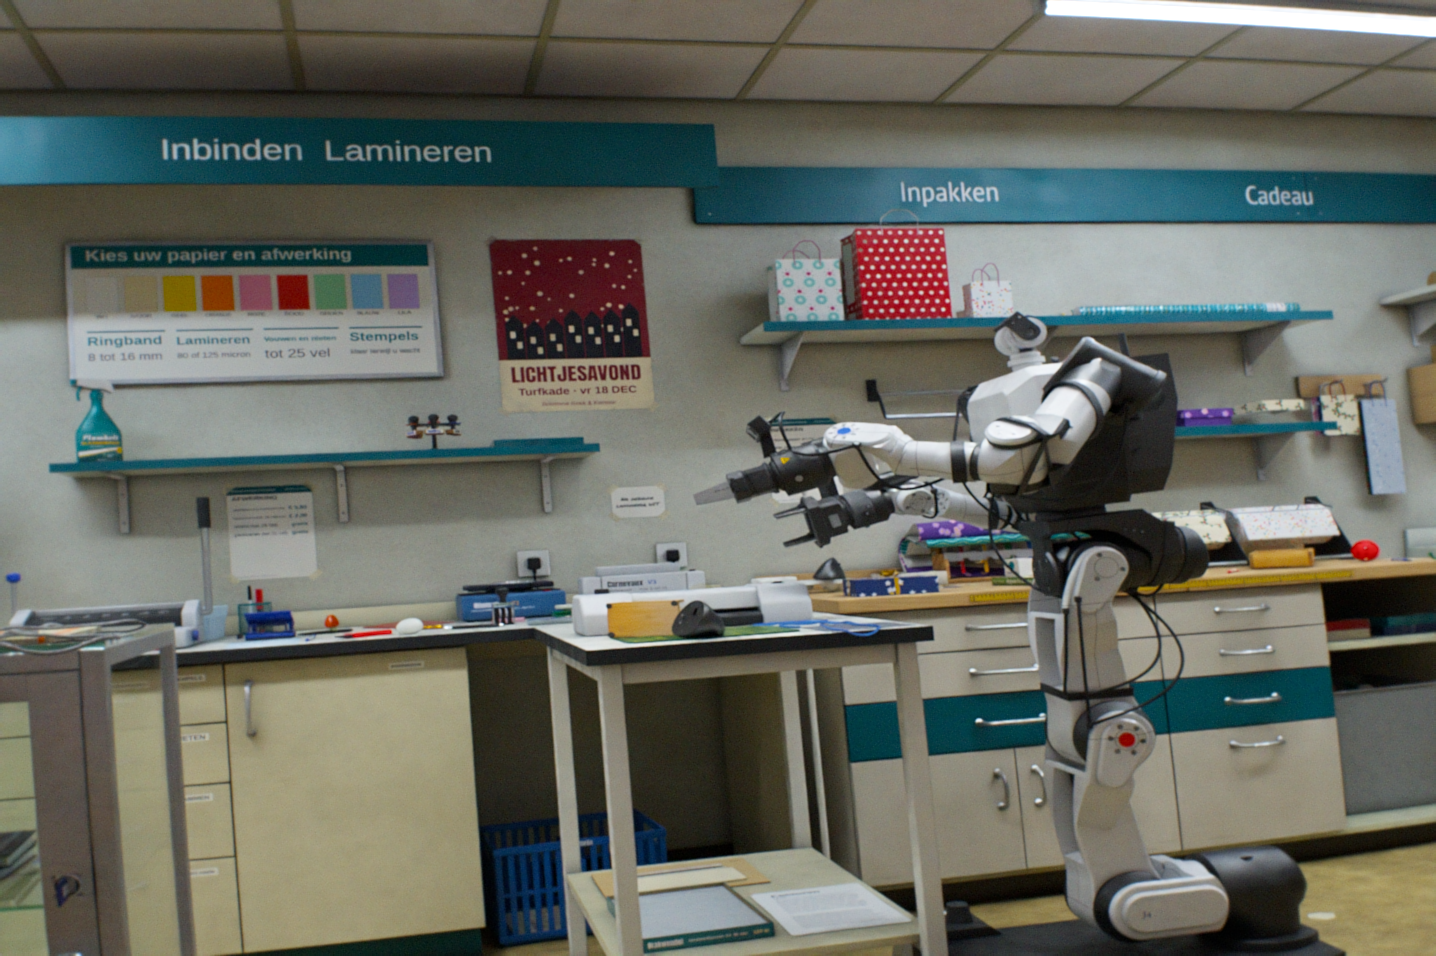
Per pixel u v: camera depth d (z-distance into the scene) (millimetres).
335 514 3639
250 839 2902
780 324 3684
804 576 3887
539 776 3693
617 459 3819
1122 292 4213
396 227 3745
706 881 2752
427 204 3769
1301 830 3381
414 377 3713
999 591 3241
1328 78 4070
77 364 3518
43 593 3465
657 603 2406
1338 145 4437
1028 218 4145
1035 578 2425
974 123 4156
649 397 3855
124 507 3512
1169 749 3323
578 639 2483
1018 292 4137
